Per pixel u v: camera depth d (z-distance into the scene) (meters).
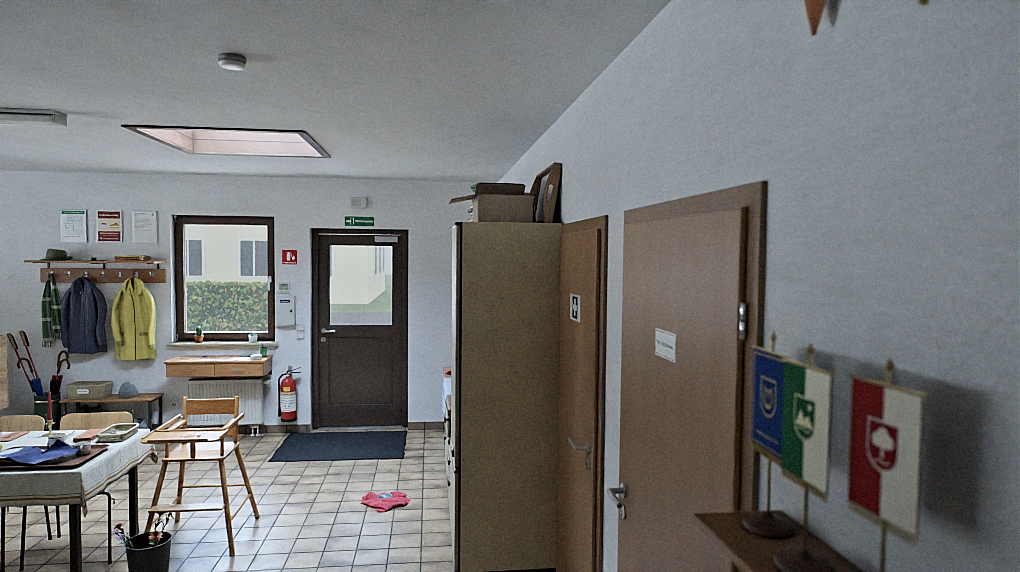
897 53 0.986
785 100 1.296
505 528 3.454
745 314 1.408
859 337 1.070
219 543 4.086
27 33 2.261
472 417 3.404
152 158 5.283
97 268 6.314
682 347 1.732
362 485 5.132
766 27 1.370
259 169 5.919
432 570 3.765
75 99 3.243
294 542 4.114
